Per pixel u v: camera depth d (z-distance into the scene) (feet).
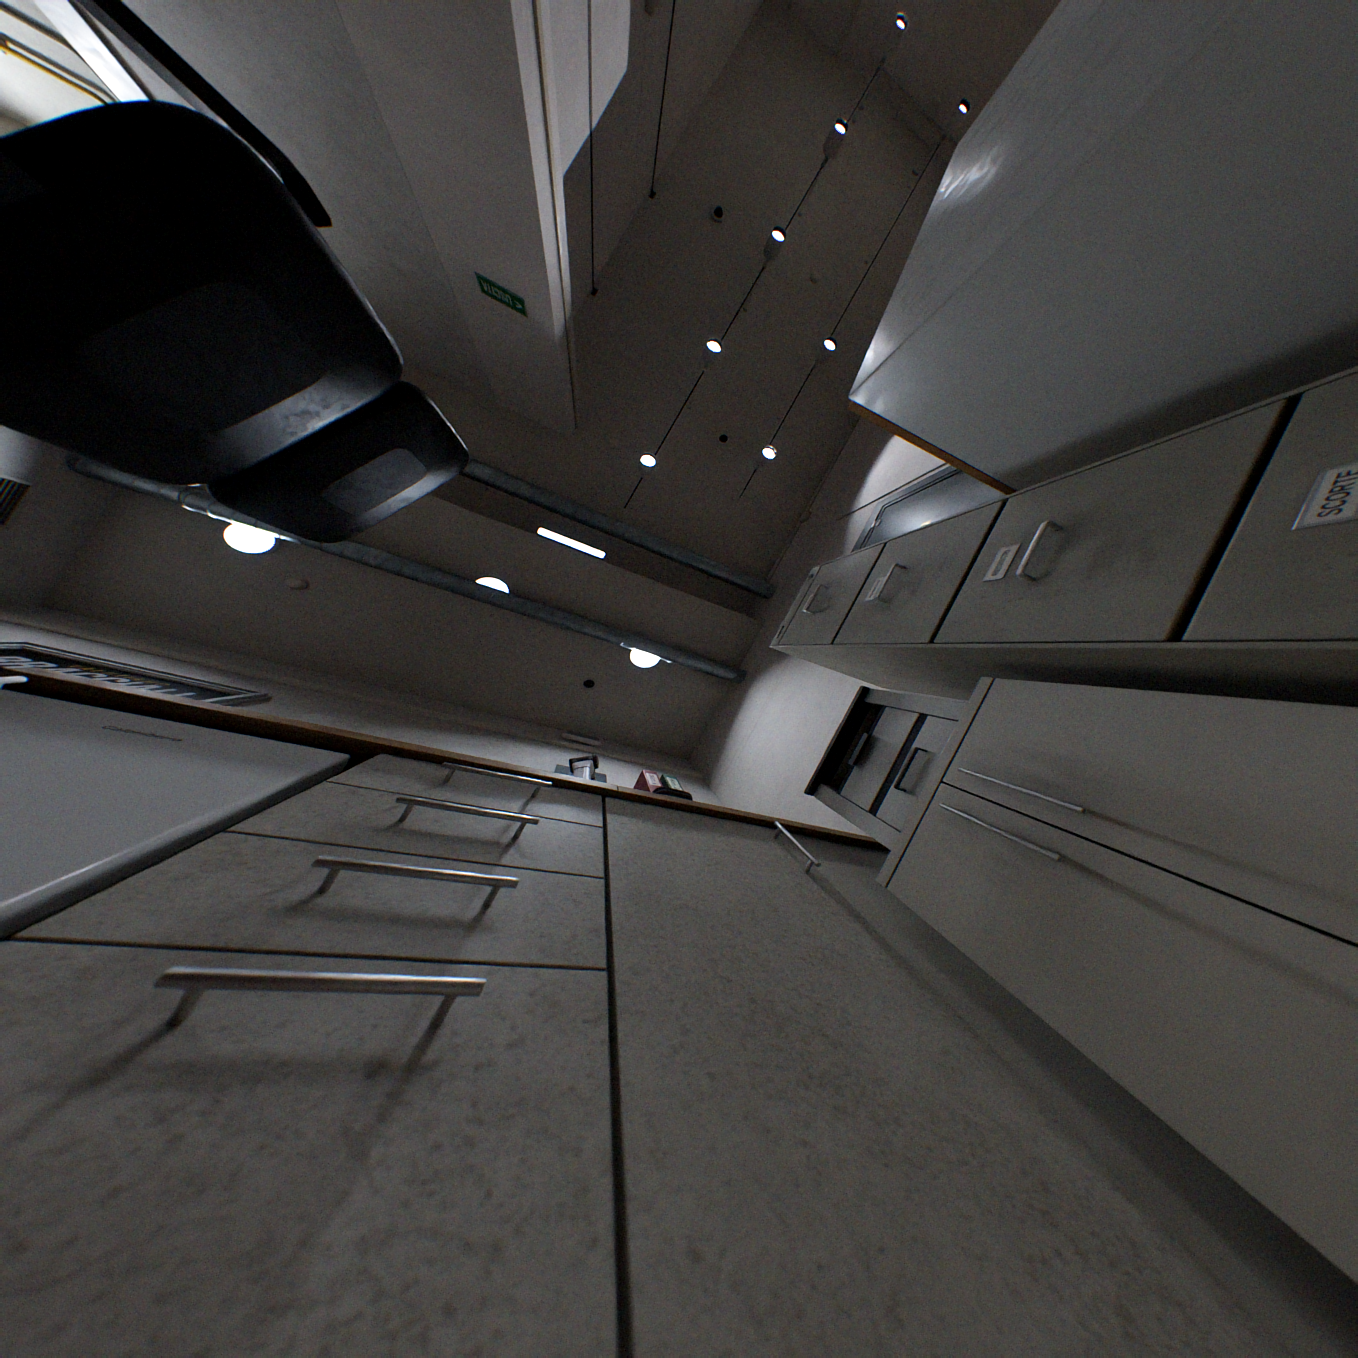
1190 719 1.377
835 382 11.724
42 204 0.987
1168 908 1.213
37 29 4.395
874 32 10.114
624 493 10.346
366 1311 0.501
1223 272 1.367
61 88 5.020
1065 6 1.745
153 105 1.003
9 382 1.180
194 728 1.810
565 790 2.395
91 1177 0.536
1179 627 1.339
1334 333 1.462
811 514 11.097
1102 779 1.504
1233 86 1.006
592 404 9.882
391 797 1.714
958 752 2.073
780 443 11.441
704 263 10.272
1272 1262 0.923
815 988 1.348
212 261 1.224
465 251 5.543
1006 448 2.420
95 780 1.294
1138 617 1.431
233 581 6.964
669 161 9.762
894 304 2.222
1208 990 1.082
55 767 1.297
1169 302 1.489
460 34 3.444
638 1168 0.726
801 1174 0.796
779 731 6.668
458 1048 0.829
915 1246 0.738
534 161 4.246
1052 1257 0.788
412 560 7.284
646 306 9.986
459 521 7.857
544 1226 0.619
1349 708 1.110
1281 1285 0.879
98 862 1.016
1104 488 1.801
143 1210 0.524
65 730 1.504
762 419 11.203
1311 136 1.052
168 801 1.302
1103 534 1.698
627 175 8.469
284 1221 0.549
